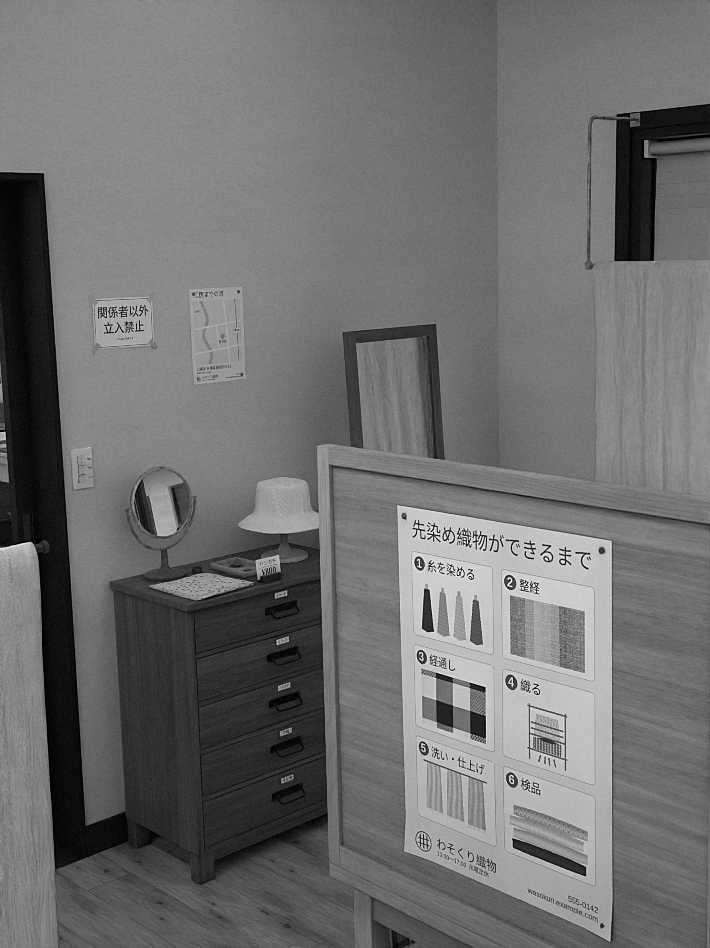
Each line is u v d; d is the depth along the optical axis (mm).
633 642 1818
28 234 3755
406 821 2212
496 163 4982
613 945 1920
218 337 4172
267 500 4100
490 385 5101
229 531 4295
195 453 4166
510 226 4981
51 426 3810
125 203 3890
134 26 3847
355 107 4466
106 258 3866
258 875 3895
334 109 4403
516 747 2002
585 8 4607
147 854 4048
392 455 2119
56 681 3997
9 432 3875
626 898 1890
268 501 4098
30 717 1728
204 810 3817
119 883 3871
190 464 4157
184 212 4036
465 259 4924
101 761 4052
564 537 1880
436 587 2084
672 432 4230
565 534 1878
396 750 2209
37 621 1724
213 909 3705
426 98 4691
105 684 4030
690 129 4371
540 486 1891
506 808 2035
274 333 4332
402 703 2182
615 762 1870
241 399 4268
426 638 2117
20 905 1745
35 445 3894
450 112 4782
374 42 4492
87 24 3742
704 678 1741
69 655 3917
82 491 3898
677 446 4285
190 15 3974
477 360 5033
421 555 2099
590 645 1872
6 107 3602
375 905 2349
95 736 4026
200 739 3777
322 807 4156
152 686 3887
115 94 3828
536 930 2029
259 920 3638
